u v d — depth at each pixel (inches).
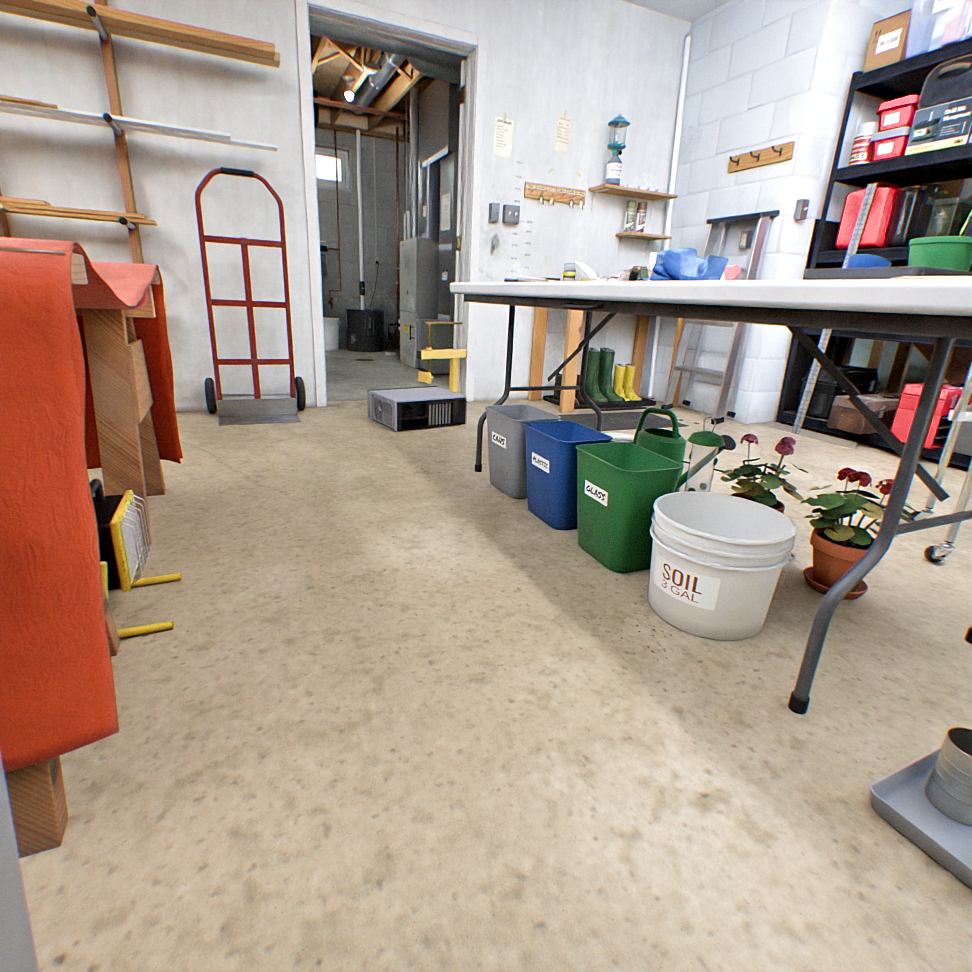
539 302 63.76
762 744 36.15
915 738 37.33
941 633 50.00
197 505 70.31
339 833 28.82
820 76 114.40
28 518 25.41
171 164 107.23
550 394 159.22
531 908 25.73
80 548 27.00
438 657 43.20
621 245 153.62
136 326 63.21
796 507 80.47
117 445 57.31
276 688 38.99
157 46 101.07
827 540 56.19
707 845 29.17
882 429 43.35
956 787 30.85
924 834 29.01
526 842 28.84
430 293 200.31
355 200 250.61
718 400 133.30
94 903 25.03
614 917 25.53
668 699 39.86
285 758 33.24
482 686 40.23
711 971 23.64
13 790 26.49
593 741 35.70
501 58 125.80
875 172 112.67
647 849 28.79
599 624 48.72
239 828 28.82
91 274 31.82
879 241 116.95
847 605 54.01
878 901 26.80
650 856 28.44
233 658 41.89
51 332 25.46
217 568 55.01
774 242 125.91
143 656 41.61
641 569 58.93
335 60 192.67
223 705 37.17
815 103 116.02
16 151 97.71
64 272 25.72
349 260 257.45
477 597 52.10
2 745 25.62
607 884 26.96
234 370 123.13
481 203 134.13
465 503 75.56
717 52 135.20
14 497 25.12
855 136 117.60
